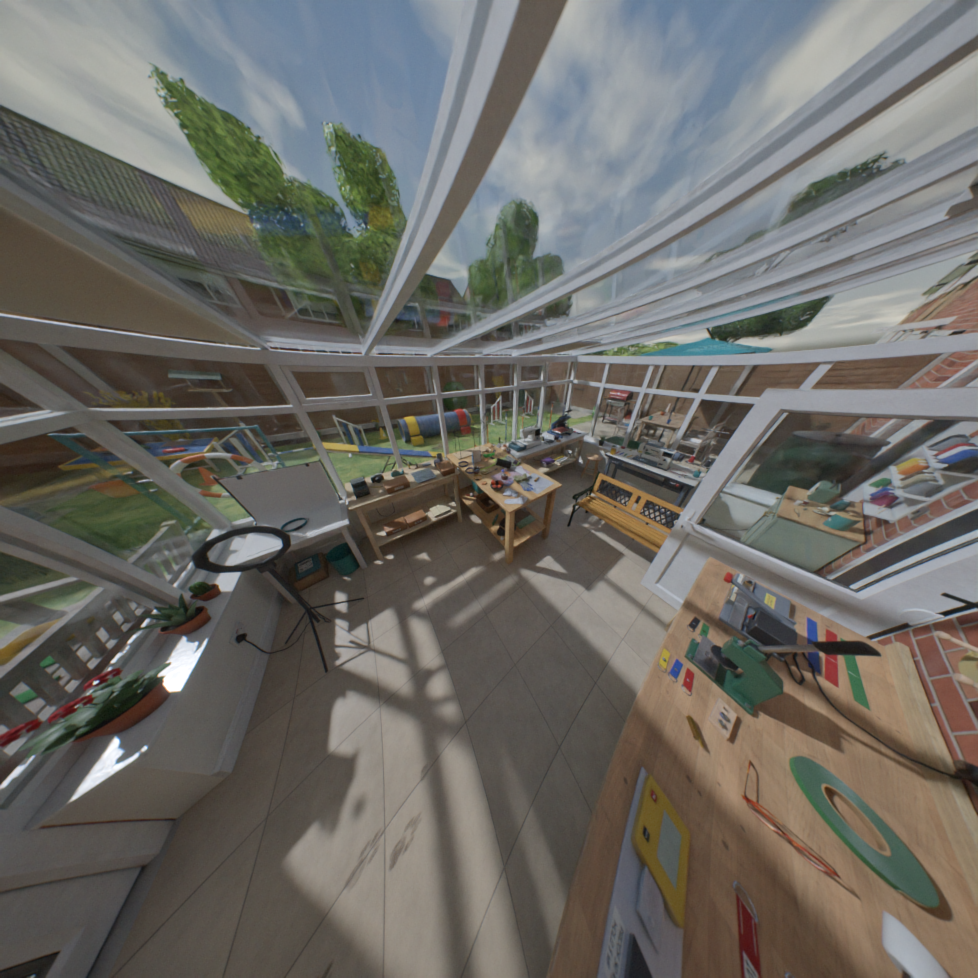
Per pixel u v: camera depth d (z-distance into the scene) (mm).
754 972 681
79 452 2489
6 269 976
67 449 4241
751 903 726
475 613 2044
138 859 1268
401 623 1971
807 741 950
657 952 651
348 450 3443
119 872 1243
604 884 710
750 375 5202
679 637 1167
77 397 4285
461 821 1258
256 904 1194
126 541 2884
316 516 2160
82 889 1167
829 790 878
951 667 1082
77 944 1161
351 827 1269
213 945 1164
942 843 860
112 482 3611
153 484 3877
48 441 4128
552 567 2486
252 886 1219
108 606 1833
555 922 1129
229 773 1431
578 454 4450
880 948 734
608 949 661
